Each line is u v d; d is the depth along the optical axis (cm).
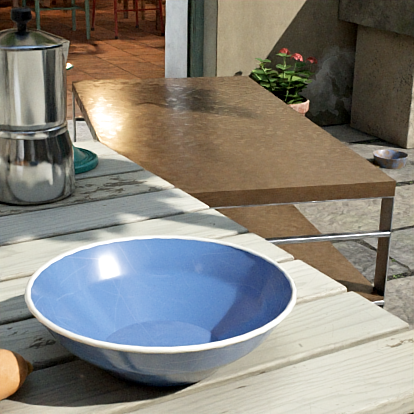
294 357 64.0
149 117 245.2
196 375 57.5
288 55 379.1
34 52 88.3
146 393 58.8
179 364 54.6
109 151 113.4
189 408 57.2
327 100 419.3
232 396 58.7
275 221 249.7
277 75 381.9
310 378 61.1
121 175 103.9
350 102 425.6
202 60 397.7
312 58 380.2
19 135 91.0
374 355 64.3
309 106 415.8
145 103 261.3
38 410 56.7
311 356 64.7
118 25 726.0
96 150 113.8
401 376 61.6
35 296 60.9
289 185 190.1
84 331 63.5
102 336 64.6
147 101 263.9
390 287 248.5
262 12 389.0
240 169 200.5
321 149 217.6
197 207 93.9
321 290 74.7
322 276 77.5
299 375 61.4
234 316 65.6
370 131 406.3
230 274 68.2
